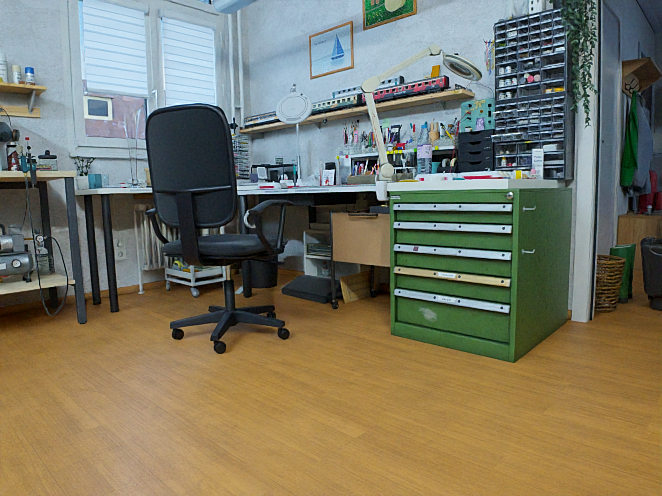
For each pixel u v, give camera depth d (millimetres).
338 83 3310
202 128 1860
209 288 3453
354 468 1147
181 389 1647
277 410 1474
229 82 3855
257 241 2092
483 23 2527
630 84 3847
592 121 2193
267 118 3649
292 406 1500
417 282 2114
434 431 1315
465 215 1912
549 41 2218
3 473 1122
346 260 2620
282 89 3727
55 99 2887
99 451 1235
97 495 1044
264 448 1249
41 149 2851
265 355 1987
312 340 2176
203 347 2107
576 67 2082
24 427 1364
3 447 1246
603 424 1305
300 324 2448
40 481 1093
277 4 3662
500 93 2354
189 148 1895
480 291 1902
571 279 2359
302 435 1315
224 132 1853
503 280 1804
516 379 1655
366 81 2080
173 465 1171
